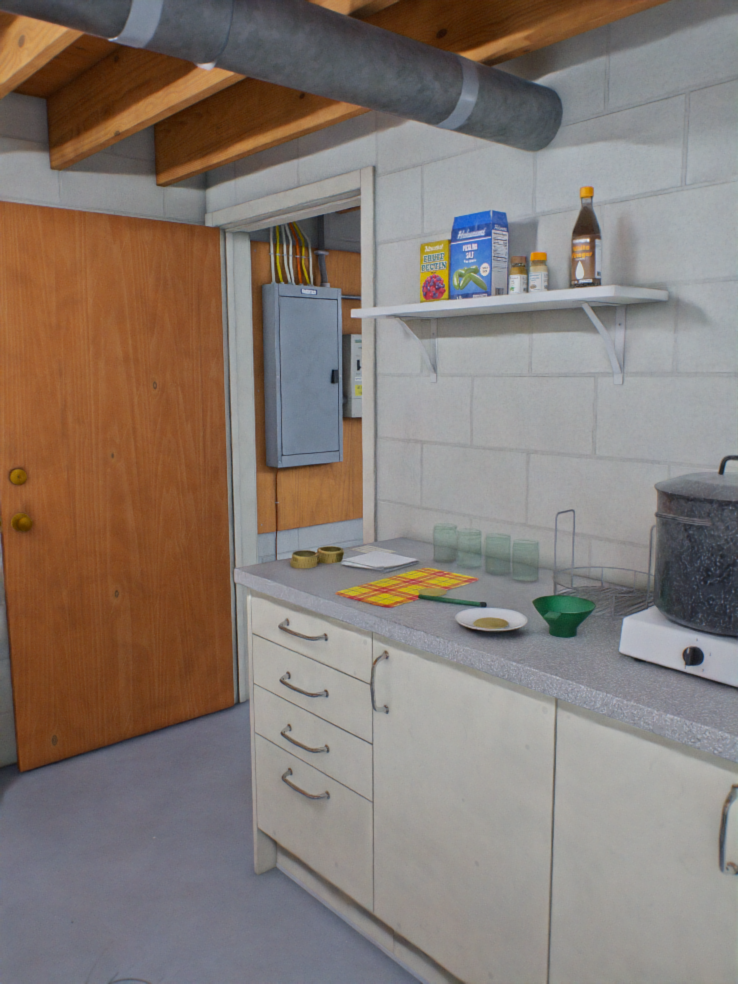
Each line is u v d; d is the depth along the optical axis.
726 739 1.190
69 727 3.038
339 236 3.747
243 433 3.443
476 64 1.822
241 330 3.383
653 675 1.416
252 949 2.048
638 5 1.608
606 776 1.403
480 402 2.298
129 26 1.328
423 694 1.736
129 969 1.982
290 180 2.858
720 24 1.699
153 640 3.226
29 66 1.911
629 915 1.396
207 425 3.279
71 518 2.957
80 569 3.000
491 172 2.188
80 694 3.052
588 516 2.064
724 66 1.701
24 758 2.940
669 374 1.861
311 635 2.028
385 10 2.123
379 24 2.145
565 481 2.107
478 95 1.813
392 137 2.457
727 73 1.698
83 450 2.959
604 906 1.434
